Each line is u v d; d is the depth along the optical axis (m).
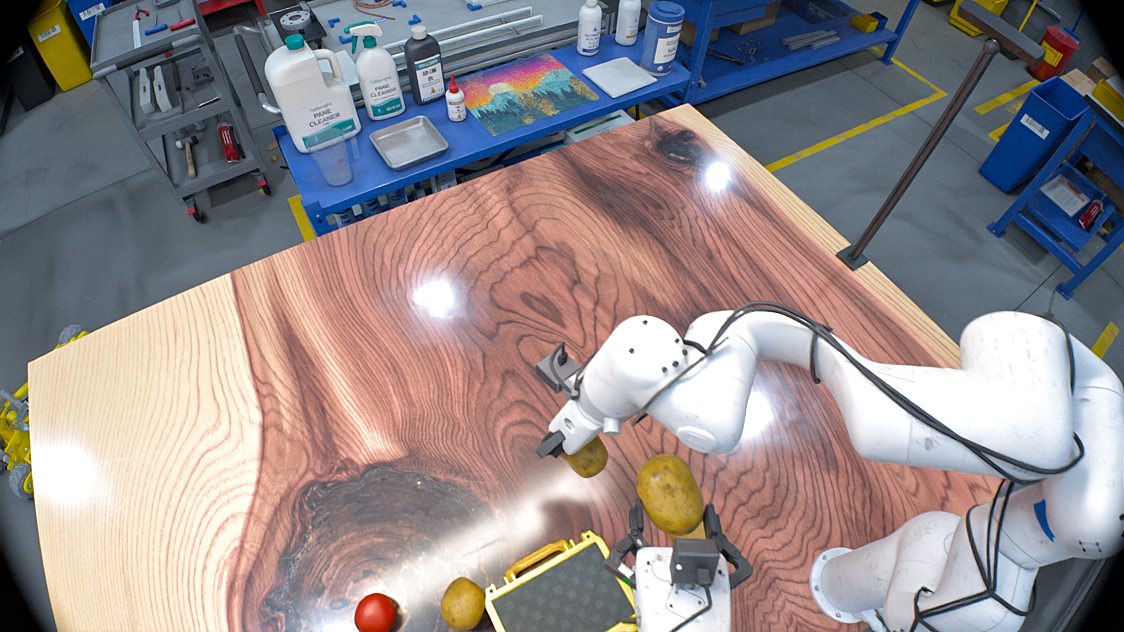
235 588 0.817
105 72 1.672
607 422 0.557
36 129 2.891
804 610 0.832
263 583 0.825
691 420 0.472
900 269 2.419
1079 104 2.502
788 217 1.345
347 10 1.852
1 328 2.055
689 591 0.526
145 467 0.920
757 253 1.270
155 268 2.274
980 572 0.486
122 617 0.770
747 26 3.143
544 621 0.761
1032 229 2.415
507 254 1.242
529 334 1.119
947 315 2.276
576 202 1.347
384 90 1.405
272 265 1.201
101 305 2.150
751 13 2.522
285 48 1.214
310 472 0.936
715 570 0.500
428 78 1.460
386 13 1.838
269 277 1.181
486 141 1.433
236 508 0.891
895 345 1.134
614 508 0.922
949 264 2.453
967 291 2.361
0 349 1.994
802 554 0.884
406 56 1.397
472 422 1.003
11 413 1.651
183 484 0.908
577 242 1.271
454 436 0.986
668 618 0.505
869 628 1.561
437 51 1.418
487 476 0.946
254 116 2.915
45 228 2.403
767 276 1.231
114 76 3.196
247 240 2.381
